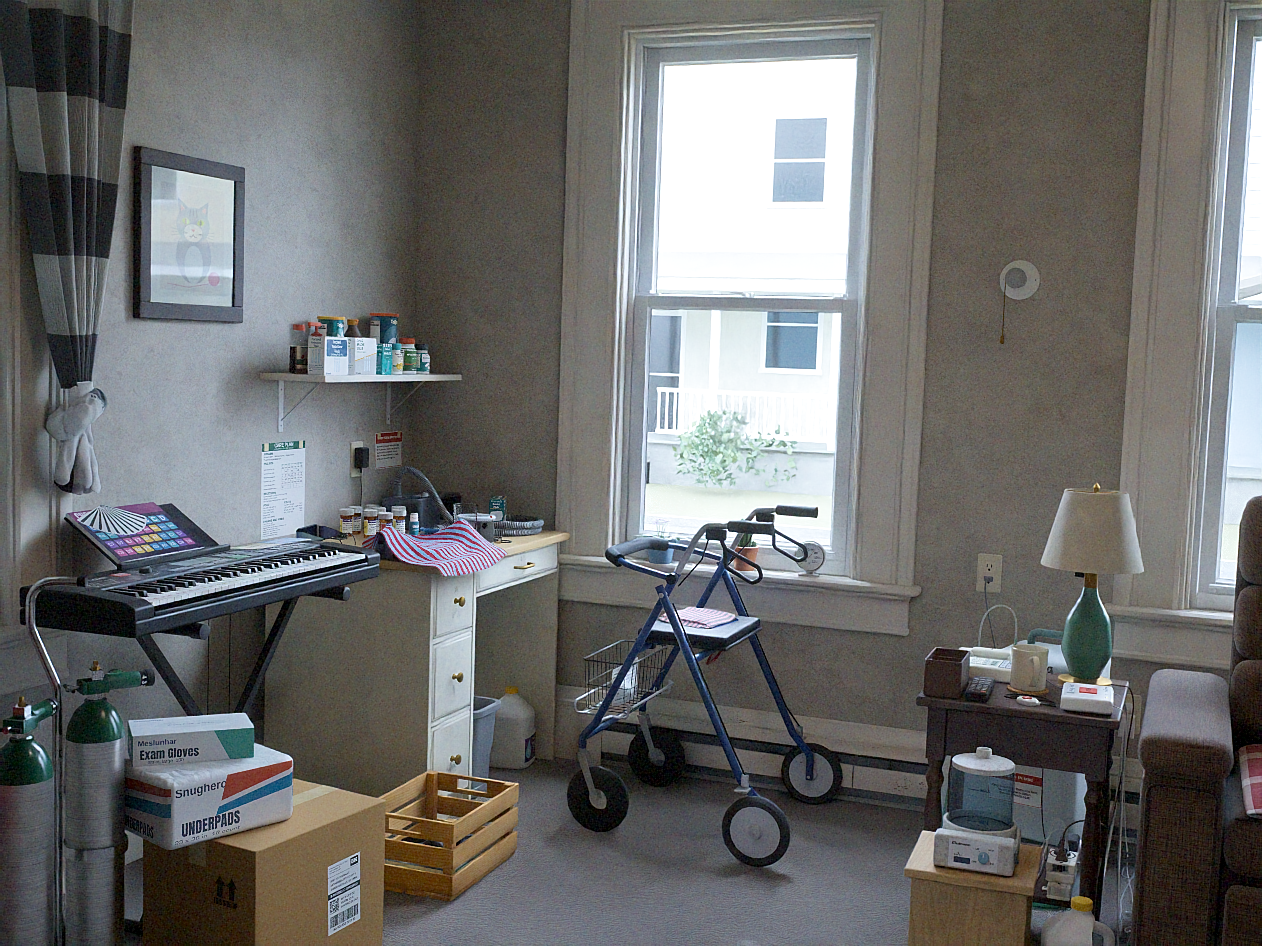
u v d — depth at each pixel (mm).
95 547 3340
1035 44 4097
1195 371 3987
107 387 3549
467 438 4856
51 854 2683
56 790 2851
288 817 3018
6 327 3225
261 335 4114
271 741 4155
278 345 4193
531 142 4696
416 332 4901
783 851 3796
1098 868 3188
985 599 4175
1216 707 3122
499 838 3862
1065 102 4078
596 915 3470
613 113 4563
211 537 3962
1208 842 2861
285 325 4218
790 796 4453
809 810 4323
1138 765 4116
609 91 4567
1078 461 4131
